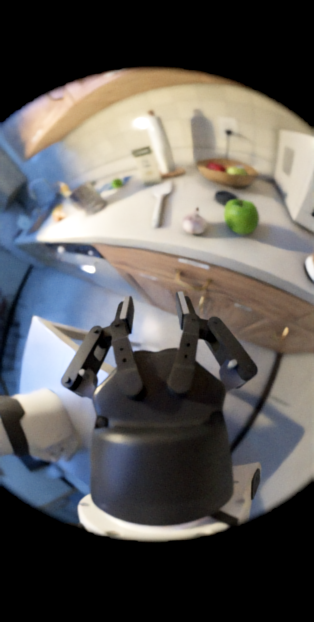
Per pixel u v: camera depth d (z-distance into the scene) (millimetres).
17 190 643
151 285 638
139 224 326
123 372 71
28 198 963
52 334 246
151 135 240
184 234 276
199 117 156
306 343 358
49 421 135
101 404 62
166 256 352
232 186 293
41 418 127
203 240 258
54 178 670
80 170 602
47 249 784
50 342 241
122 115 188
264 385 751
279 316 332
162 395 66
